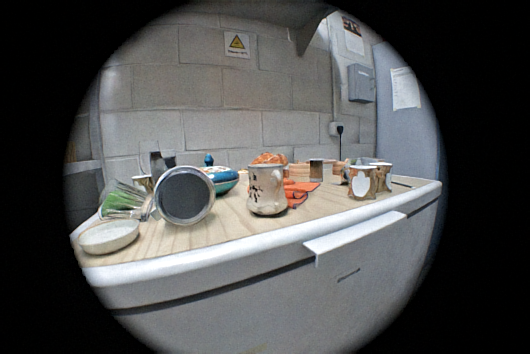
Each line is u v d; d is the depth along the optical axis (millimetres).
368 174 359
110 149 654
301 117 983
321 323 331
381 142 1241
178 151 767
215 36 733
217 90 784
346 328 384
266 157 723
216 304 225
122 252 212
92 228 244
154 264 192
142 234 267
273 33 834
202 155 809
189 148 781
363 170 361
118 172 681
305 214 319
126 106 651
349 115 1131
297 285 278
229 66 786
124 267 183
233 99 819
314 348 346
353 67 1013
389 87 1097
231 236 251
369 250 348
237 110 837
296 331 303
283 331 289
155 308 197
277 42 852
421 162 985
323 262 237
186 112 750
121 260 193
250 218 315
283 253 249
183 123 754
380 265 384
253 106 863
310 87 974
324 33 952
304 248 264
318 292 304
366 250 343
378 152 1277
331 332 358
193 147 787
